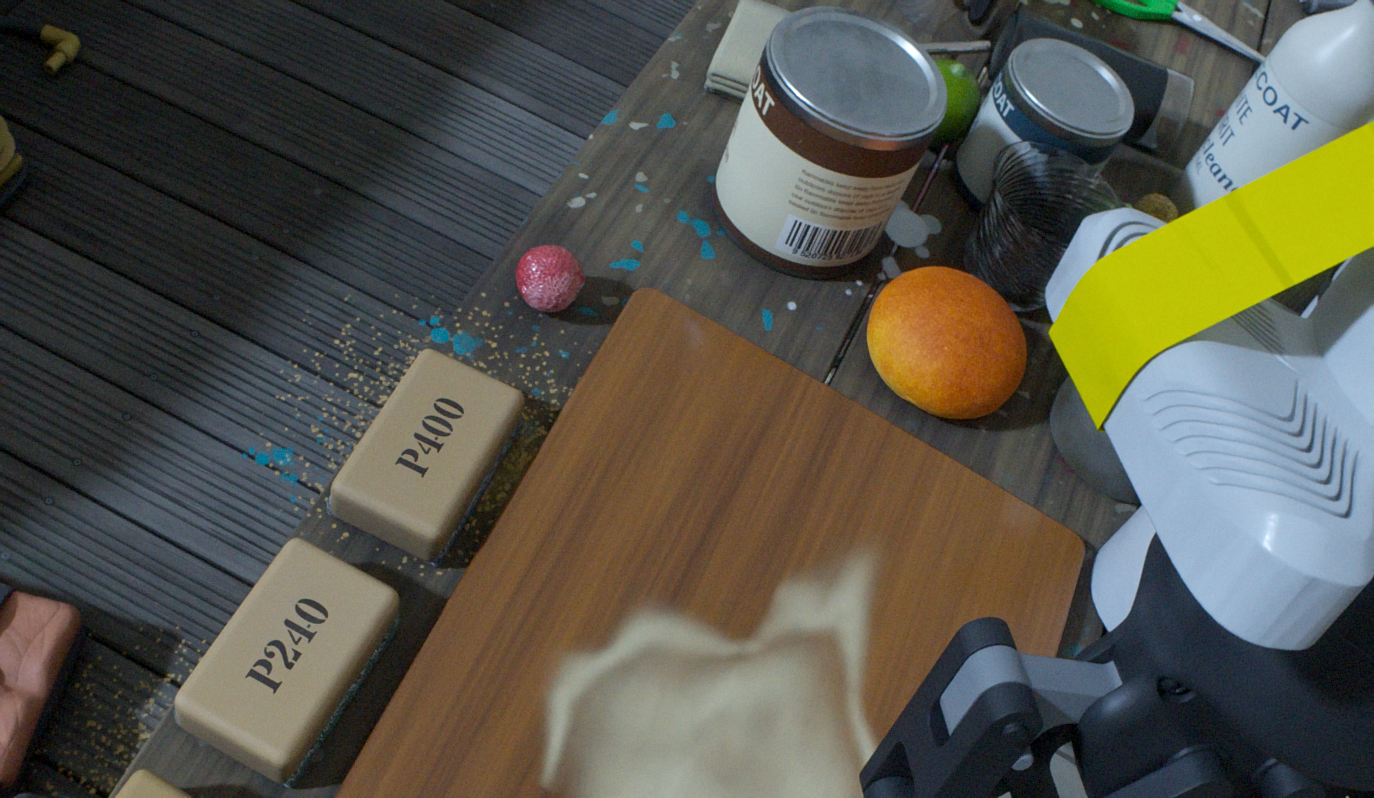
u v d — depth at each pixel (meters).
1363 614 0.221
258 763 0.595
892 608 0.718
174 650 1.471
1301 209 0.204
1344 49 0.783
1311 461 0.193
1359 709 0.232
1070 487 0.806
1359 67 0.785
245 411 1.618
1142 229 0.226
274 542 1.554
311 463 1.610
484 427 0.682
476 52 1.973
